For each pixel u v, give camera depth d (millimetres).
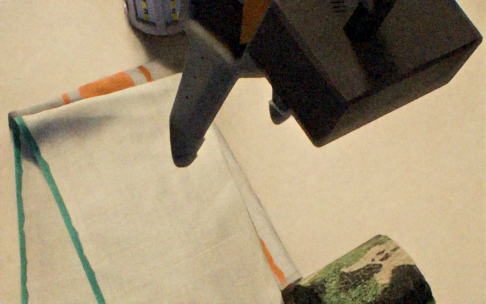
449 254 690
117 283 678
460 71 748
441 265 687
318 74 424
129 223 693
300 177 720
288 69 437
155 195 700
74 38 780
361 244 649
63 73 768
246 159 728
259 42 445
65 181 714
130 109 719
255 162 727
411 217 702
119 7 790
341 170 720
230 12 503
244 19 487
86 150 718
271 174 722
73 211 704
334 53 426
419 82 446
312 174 720
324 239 699
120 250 686
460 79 745
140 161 711
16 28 787
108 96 719
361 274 623
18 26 788
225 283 672
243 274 671
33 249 703
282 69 440
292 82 439
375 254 630
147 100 720
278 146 731
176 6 758
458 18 446
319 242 699
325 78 422
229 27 509
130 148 716
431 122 732
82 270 688
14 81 767
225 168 696
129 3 761
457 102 737
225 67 515
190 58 529
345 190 714
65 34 782
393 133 730
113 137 718
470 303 674
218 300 670
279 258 683
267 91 751
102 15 788
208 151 700
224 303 670
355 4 436
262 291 667
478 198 705
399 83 432
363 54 429
